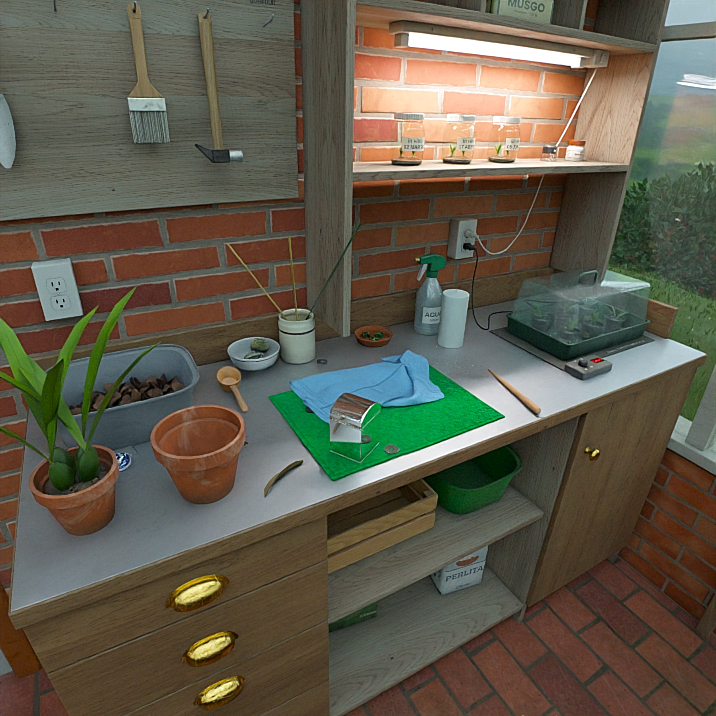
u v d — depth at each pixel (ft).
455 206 4.741
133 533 2.416
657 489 5.244
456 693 4.453
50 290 3.183
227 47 3.176
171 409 3.044
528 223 5.332
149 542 2.369
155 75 3.044
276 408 3.480
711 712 4.271
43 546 2.319
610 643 4.899
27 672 4.440
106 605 2.270
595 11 4.598
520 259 5.505
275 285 4.152
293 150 3.682
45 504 2.200
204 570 2.487
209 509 2.582
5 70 2.666
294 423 3.292
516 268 5.533
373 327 4.666
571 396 3.710
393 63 3.842
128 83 2.990
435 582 5.110
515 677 4.590
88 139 3.009
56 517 2.306
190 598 2.431
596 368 3.971
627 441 4.403
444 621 4.775
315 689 3.520
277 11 3.230
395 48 3.802
